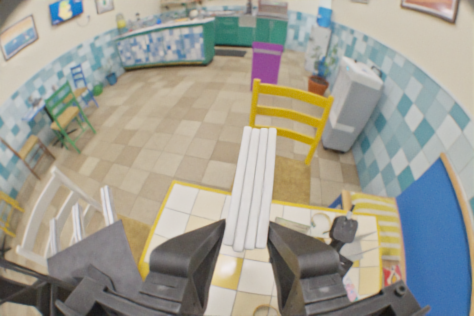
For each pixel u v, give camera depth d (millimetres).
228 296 330
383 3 698
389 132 992
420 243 496
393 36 749
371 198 742
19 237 791
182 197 492
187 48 2594
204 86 2384
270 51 1767
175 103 2111
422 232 507
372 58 1150
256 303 319
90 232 1050
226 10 3162
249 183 129
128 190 1320
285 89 705
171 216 454
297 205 478
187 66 2934
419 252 479
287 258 74
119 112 2066
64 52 1489
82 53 1879
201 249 78
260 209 122
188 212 464
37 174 1371
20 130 1113
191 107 2039
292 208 472
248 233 113
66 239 964
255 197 125
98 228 1082
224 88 2334
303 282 56
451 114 374
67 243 944
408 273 496
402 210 724
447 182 397
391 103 952
